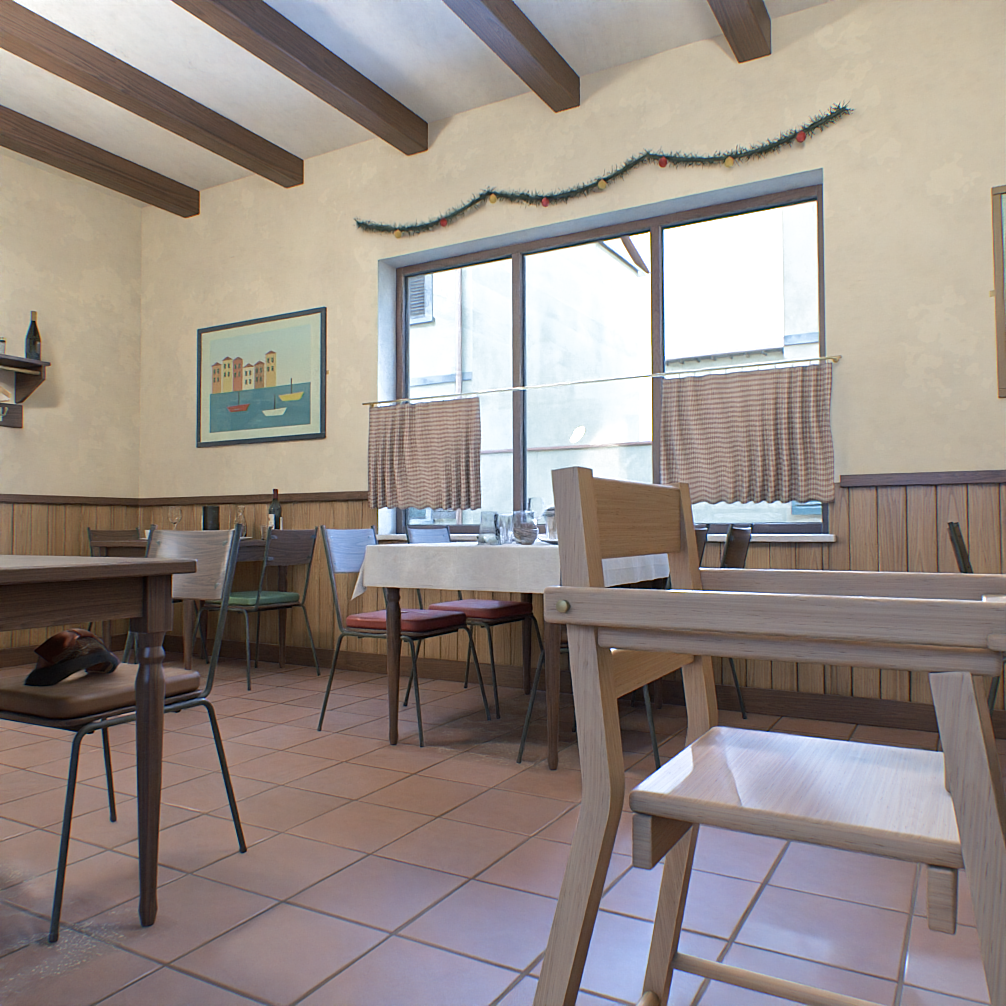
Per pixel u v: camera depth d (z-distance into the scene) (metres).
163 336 5.609
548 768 2.783
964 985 1.458
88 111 4.419
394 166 4.663
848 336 3.453
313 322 4.920
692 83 3.814
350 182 4.821
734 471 3.621
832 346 3.483
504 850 2.076
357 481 4.739
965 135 3.257
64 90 4.207
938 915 0.653
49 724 1.731
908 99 3.362
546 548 2.722
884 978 1.484
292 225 5.042
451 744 3.100
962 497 3.232
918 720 3.275
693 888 1.853
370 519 4.687
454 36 3.759
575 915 0.757
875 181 3.416
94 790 2.569
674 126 3.852
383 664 4.596
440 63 3.976
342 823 2.270
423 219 4.554
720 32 3.736
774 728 3.328
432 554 2.945
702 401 3.714
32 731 3.324
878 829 0.682
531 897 1.811
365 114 4.146
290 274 5.040
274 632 5.031
